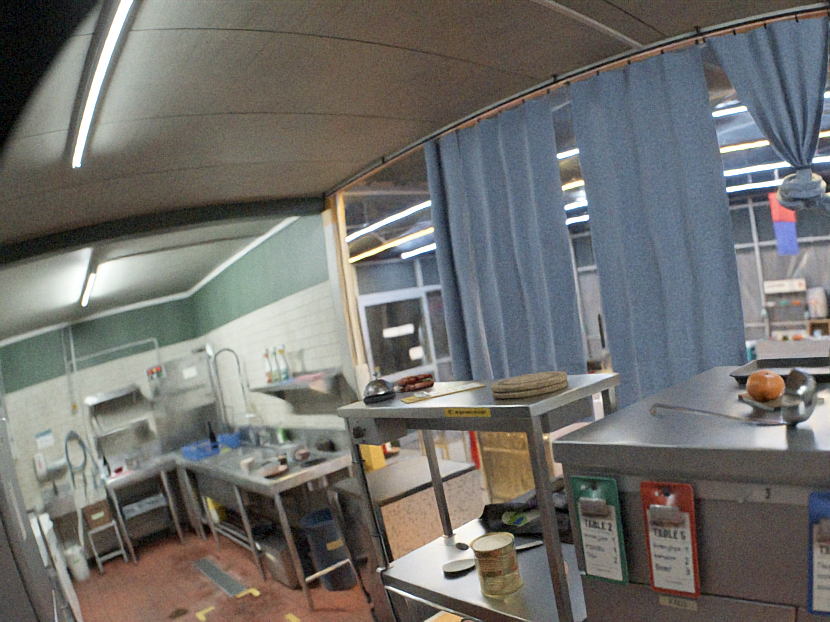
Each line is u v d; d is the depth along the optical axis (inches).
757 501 31.24
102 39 28.92
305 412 157.12
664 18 62.15
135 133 53.78
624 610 39.32
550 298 91.41
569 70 79.15
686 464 32.95
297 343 150.71
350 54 57.69
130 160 61.29
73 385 164.08
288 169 97.48
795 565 30.85
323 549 138.95
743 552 32.68
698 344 79.98
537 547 59.43
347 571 142.92
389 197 193.04
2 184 42.17
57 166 48.88
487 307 101.15
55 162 47.43
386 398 53.72
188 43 39.63
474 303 102.31
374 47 57.71
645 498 34.90
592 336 334.49
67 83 32.76
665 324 82.56
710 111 68.66
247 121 67.39
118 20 26.69
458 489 115.76
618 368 88.64
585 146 81.56
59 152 45.65
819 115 61.06
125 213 82.79
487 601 49.24
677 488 33.39
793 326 265.93
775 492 30.45
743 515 32.10
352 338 134.78
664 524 34.54
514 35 63.24
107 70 34.52
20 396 142.13
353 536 117.14
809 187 62.31
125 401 185.64
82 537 166.47
